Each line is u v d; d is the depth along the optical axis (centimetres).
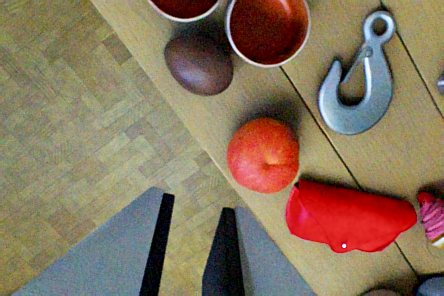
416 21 49.5
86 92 124.7
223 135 52.8
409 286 61.3
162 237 5.7
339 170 55.0
